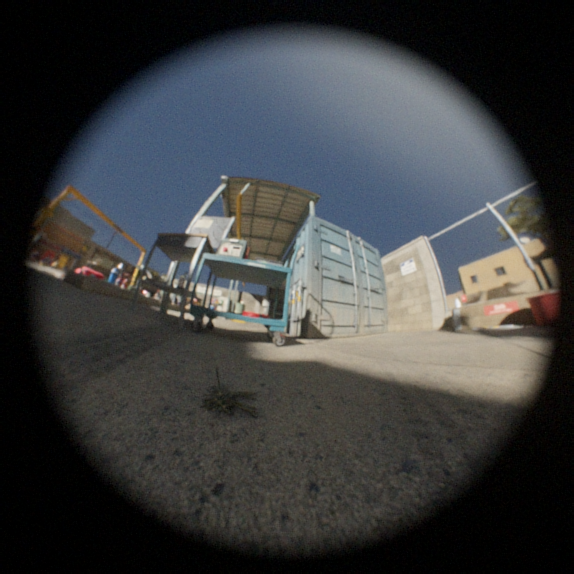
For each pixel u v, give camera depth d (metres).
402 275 2.249
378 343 0.961
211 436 0.055
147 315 0.529
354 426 0.093
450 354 0.174
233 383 0.229
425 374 0.156
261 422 0.113
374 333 2.170
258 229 4.129
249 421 0.109
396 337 1.185
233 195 2.445
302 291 2.175
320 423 0.116
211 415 0.093
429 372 0.154
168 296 1.133
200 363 0.274
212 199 1.637
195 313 0.722
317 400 0.196
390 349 0.611
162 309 0.924
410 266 1.993
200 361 0.288
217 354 0.422
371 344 0.964
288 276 1.030
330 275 2.071
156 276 5.898
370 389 0.203
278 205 3.037
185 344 0.382
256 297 9.036
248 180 2.049
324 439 0.078
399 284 2.334
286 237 4.652
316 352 0.776
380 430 0.066
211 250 1.092
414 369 0.217
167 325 0.554
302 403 0.185
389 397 0.140
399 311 2.234
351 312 2.053
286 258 3.906
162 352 0.206
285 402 0.187
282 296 7.978
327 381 0.303
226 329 1.506
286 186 2.346
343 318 1.964
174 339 0.373
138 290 0.508
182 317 0.670
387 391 0.166
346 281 2.174
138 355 0.114
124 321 0.201
